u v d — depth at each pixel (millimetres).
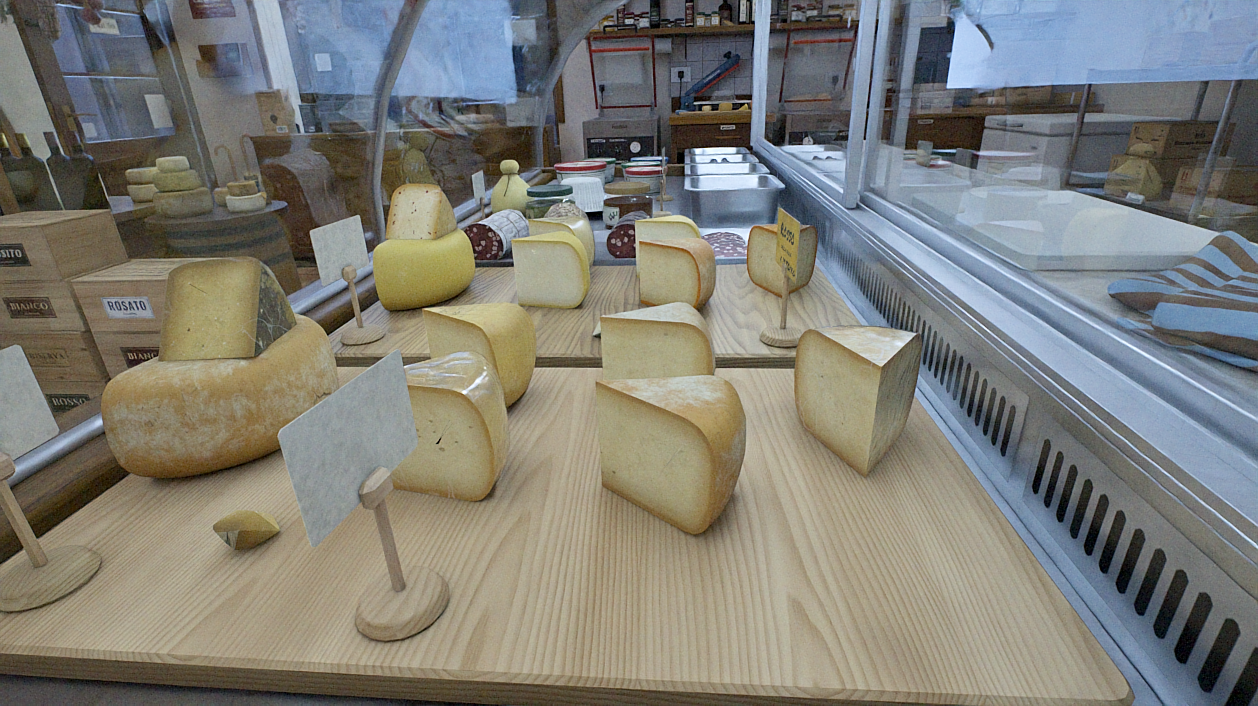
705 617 256
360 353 538
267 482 358
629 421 308
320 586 280
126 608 271
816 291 653
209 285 368
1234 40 1859
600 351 522
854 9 3522
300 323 413
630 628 252
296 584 281
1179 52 2078
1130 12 2856
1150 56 2216
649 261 609
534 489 343
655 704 231
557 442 388
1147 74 2063
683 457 289
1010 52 3006
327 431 215
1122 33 2910
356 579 283
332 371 419
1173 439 253
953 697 219
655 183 1377
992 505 316
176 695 250
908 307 501
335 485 221
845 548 291
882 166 1120
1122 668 246
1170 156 2192
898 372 343
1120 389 295
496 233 833
